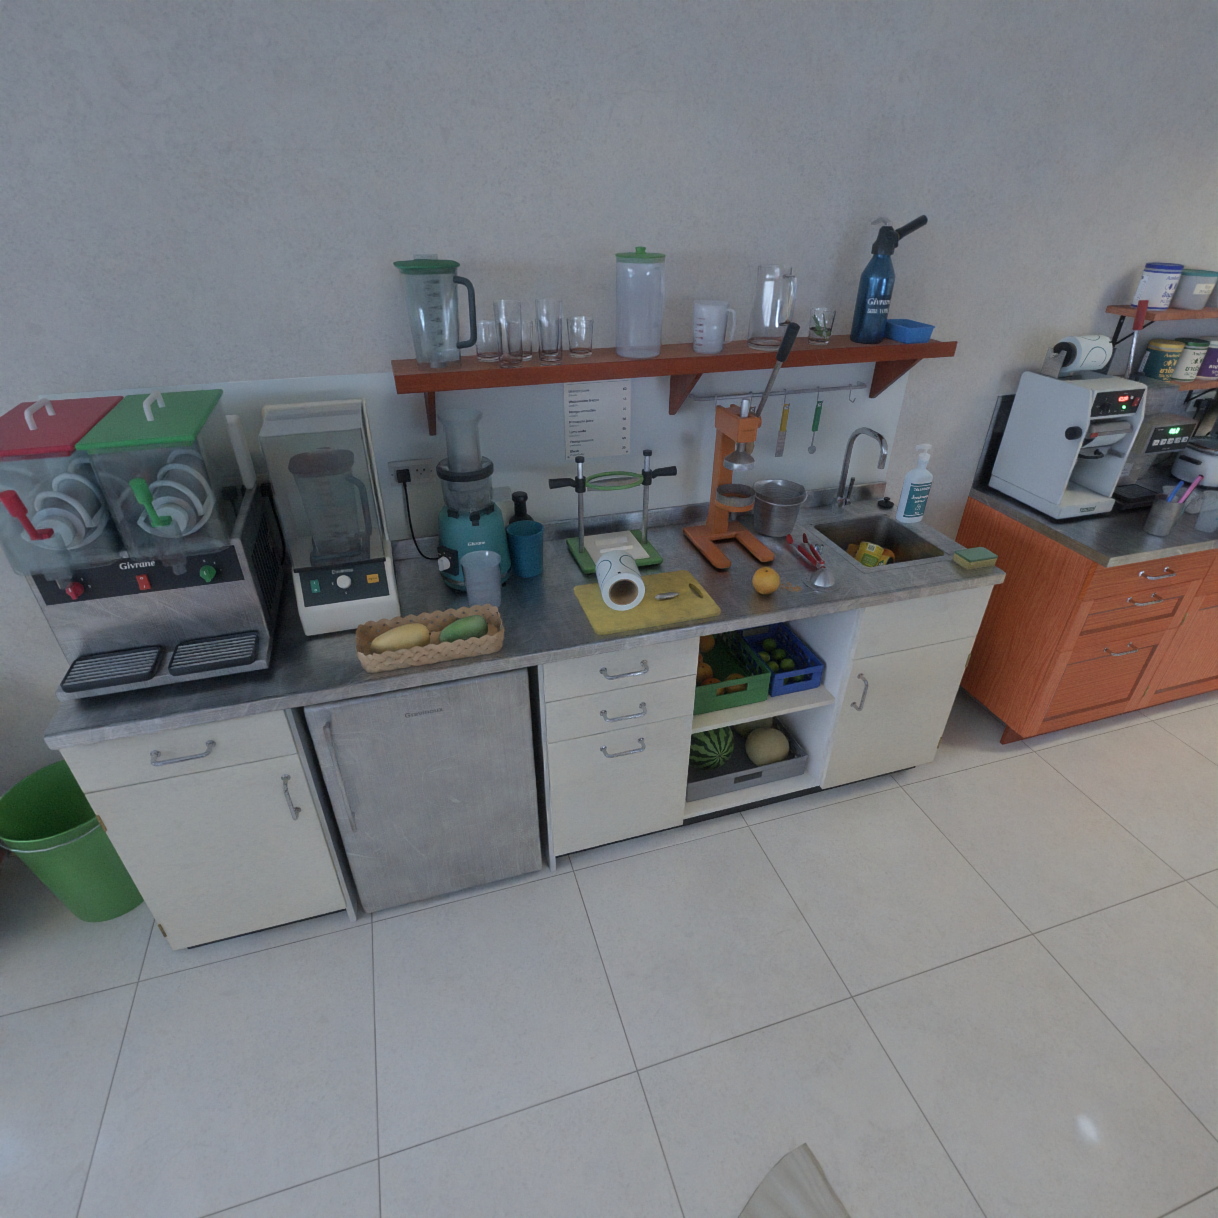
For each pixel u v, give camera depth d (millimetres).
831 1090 1633
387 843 1852
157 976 1852
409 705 1646
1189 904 2062
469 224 1673
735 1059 1690
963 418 2424
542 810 2097
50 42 1307
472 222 1672
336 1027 1746
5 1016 1757
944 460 2495
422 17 1452
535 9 1501
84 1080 1634
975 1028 1755
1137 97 2015
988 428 2481
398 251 1657
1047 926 1999
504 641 1689
